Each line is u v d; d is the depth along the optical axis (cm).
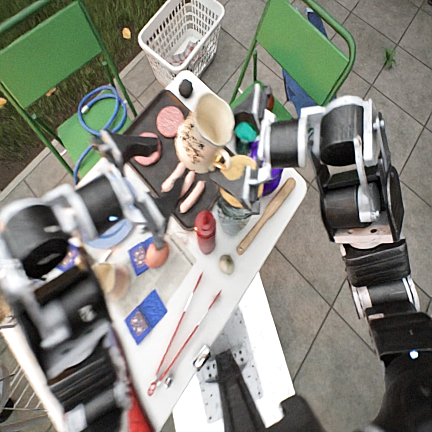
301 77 93.6
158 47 163.9
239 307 86.1
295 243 140.7
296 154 30.3
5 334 60.7
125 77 173.6
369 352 125.1
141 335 59.4
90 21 93.8
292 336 127.1
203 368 79.2
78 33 92.6
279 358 81.6
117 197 27.8
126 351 59.7
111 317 30.3
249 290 87.7
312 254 139.0
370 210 27.8
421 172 153.4
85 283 28.1
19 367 122.9
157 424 55.6
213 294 63.4
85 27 93.2
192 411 77.4
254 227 64.5
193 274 64.8
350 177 30.6
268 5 94.2
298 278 135.3
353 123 26.8
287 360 124.0
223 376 58.3
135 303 62.7
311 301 132.0
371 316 32.6
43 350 28.1
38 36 86.0
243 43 182.6
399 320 26.5
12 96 88.9
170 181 69.3
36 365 23.8
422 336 23.4
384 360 24.1
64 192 27.1
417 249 139.9
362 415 117.6
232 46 181.8
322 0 195.3
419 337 23.5
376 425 17.9
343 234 33.3
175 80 82.6
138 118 76.4
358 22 188.8
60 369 26.3
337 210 31.6
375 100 168.6
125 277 60.7
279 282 134.7
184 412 77.3
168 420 116.8
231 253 66.4
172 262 65.6
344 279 135.2
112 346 31.3
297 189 71.7
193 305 62.7
